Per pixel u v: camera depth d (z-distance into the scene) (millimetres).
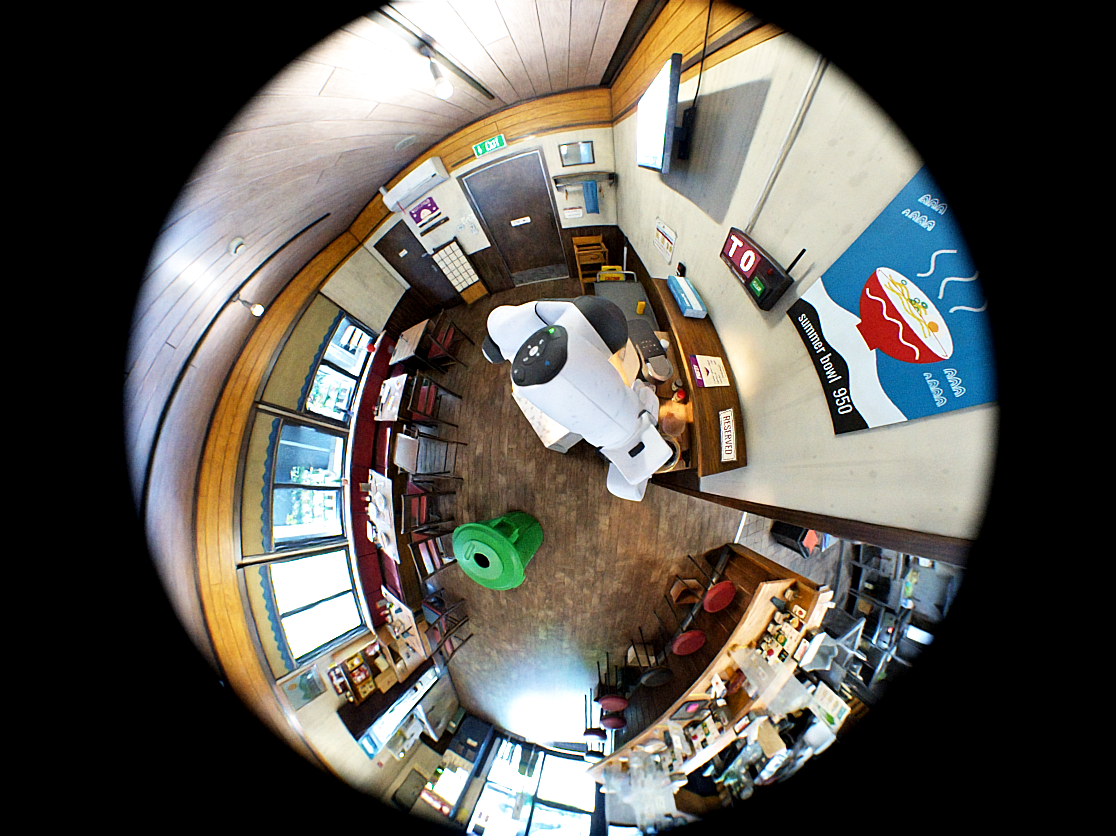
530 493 1702
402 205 753
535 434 1869
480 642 1022
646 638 837
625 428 205
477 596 1344
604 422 185
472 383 2202
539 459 1788
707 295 516
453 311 2838
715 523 1219
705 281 494
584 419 177
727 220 229
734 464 388
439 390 2300
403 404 2081
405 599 1040
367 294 1398
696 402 473
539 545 1396
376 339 1783
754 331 317
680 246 562
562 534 1524
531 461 1796
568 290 2401
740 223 193
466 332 2533
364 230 816
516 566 869
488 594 1349
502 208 1297
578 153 655
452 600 1327
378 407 1582
